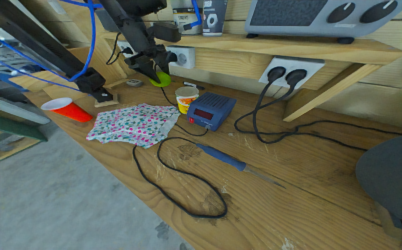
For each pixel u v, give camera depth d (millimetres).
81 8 548
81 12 571
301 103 302
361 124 334
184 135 313
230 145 286
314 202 197
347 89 317
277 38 259
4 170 1026
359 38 239
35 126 1426
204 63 364
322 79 246
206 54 335
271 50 220
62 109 290
